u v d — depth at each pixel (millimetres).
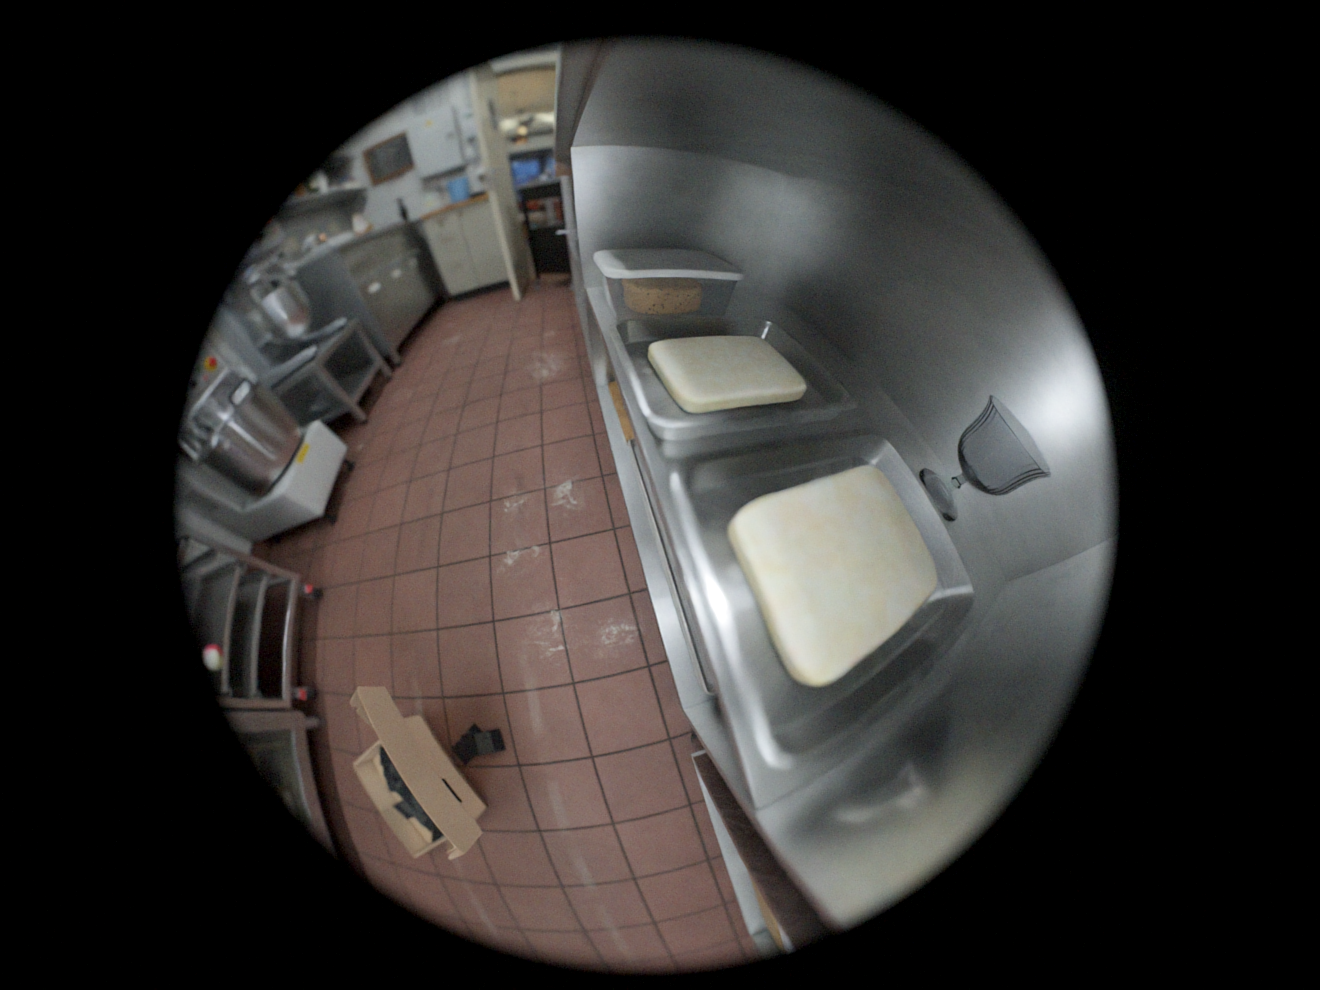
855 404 287
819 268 409
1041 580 128
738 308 507
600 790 428
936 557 210
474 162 923
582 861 315
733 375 314
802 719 154
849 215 273
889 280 281
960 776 50
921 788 63
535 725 500
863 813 73
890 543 199
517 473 854
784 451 241
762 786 130
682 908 233
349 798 254
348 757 331
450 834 151
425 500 789
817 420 314
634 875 300
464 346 1330
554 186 1049
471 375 1155
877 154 84
